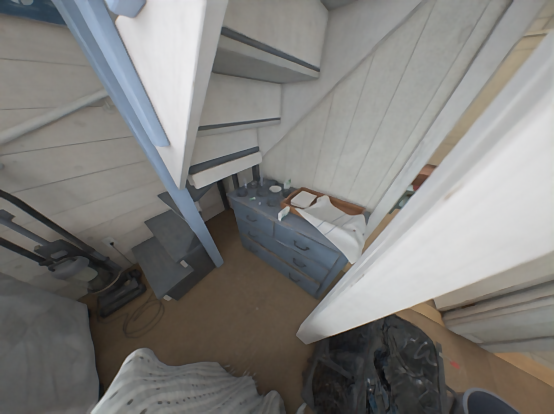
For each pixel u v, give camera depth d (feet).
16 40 2.024
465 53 1.411
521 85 0.342
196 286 4.180
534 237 0.367
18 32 2.011
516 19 1.155
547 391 2.469
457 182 0.413
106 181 3.445
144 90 1.264
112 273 3.672
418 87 1.717
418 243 0.559
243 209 3.524
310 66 1.891
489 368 2.737
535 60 0.333
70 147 2.825
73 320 2.930
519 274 2.353
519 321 2.303
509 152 0.324
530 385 2.537
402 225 0.642
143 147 1.999
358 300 1.015
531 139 0.297
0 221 2.229
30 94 2.281
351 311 1.156
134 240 4.485
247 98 2.114
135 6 0.744
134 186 3.930
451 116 1.654
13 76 2.114
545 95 0.270
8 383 1.650
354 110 2.222
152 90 1.197
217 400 1.610
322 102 2.426
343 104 2.266
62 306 3.020
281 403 2.177
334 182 3.095
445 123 1.710
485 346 2.902
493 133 0.363
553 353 2.848
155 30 0.799
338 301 1.199
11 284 2.380
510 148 0.320
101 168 3.292
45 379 1.971
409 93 1.787
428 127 1.845
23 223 2.730
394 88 1.842
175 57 0.820
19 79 2.160
